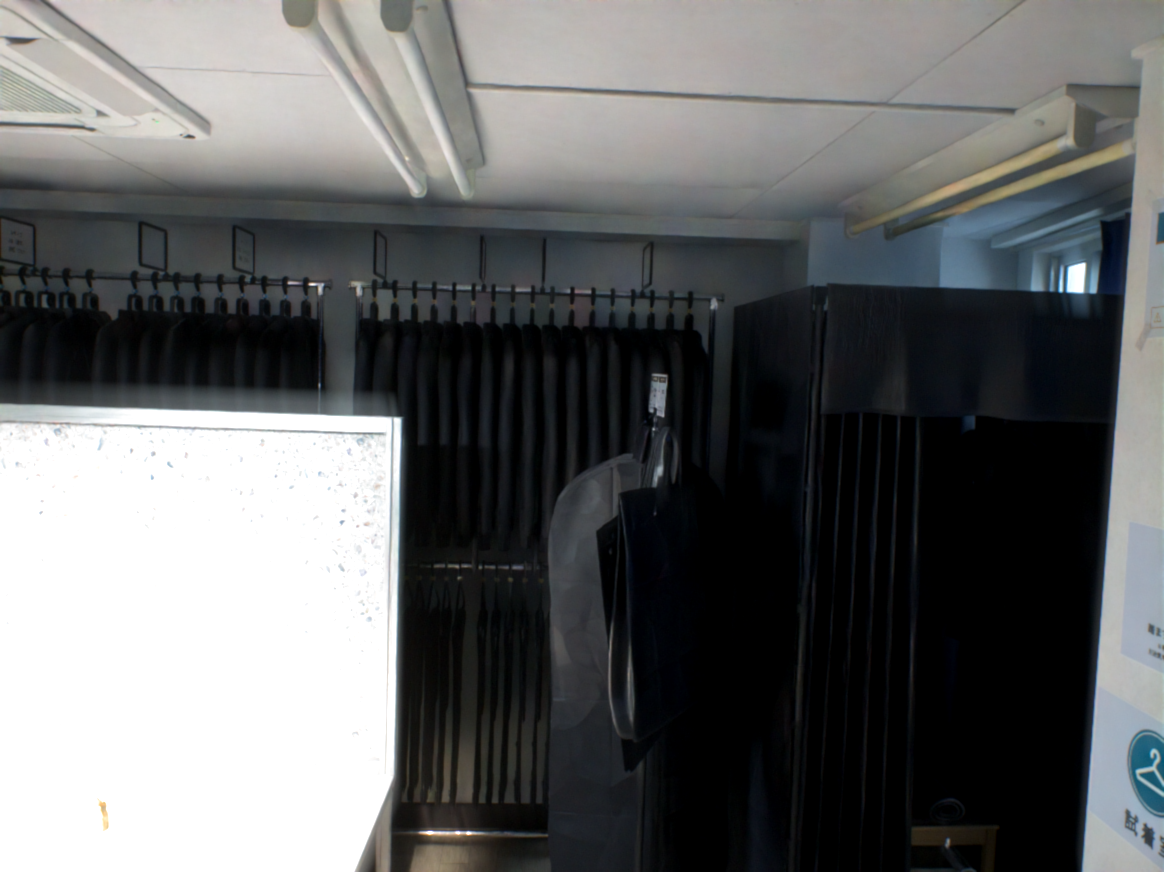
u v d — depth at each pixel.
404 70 1.598
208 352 3.115
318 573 2.625
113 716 2.648
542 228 3.403
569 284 3.647
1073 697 2.721
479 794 3.407
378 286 3.288
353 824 2.347
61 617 2.626
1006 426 2.999
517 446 3.517
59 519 2.606
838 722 2.500
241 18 1.537
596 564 2.655
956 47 1.560
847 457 2.492
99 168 2.862
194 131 2.196
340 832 2.305
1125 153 1.813
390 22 1.247
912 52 1.591
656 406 2.583
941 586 3.443
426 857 3.547
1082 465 2.723
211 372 3.030
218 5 1.483
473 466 3.319
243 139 2.408
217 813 2.380
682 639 2.443
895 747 2.530
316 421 2.564
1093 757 1.606
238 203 3.348
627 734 2.219
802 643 2.447
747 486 3.026
